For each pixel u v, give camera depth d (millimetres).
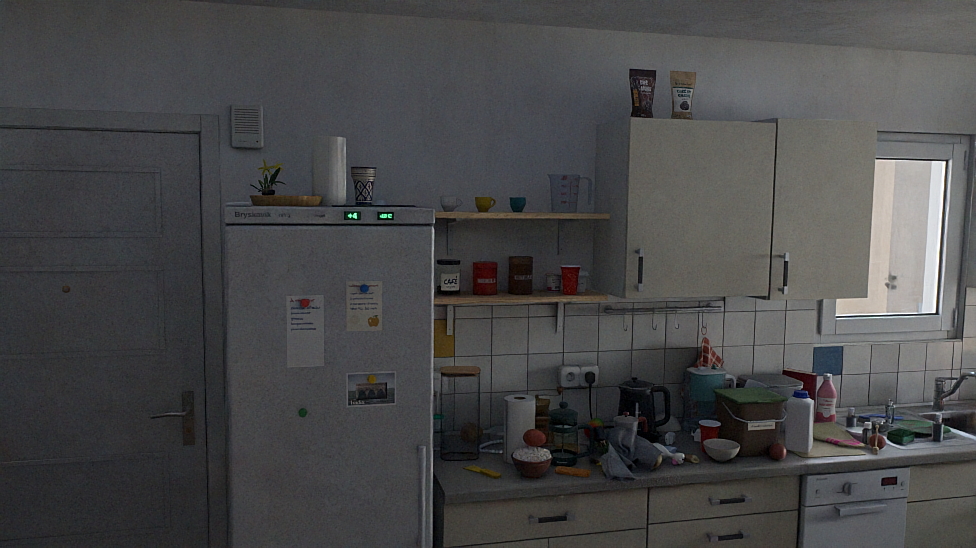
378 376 2382
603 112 3183
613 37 3163
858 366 3593
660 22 3007
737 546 2857
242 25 2818
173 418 2893
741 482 2835
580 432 3201
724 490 2821
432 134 3022
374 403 2387
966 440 3175
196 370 2896
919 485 3032
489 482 2625
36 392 2771
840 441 3046
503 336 3162
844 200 3116
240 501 2317
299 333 2311
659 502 2761
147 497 2898
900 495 2975
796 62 3375
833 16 2875
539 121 3121
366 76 2941
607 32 3155
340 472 2382
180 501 2928
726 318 3402
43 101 2686
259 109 2824
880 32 3135
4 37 2639
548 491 2612
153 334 2848
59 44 2681
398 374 2397
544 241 3175
